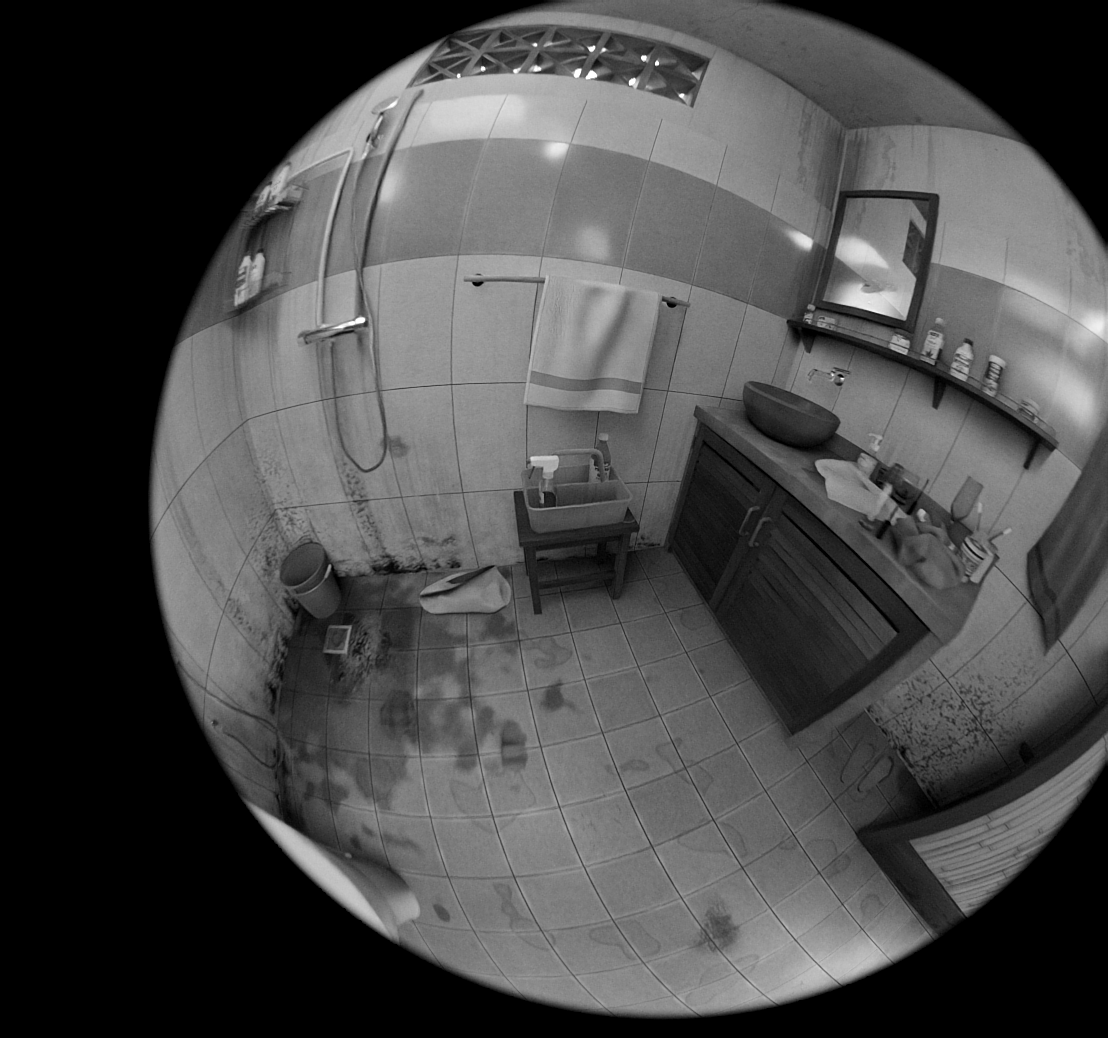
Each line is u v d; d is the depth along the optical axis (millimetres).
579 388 876
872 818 529
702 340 1029
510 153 407
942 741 587
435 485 920
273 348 332
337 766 324
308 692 443
